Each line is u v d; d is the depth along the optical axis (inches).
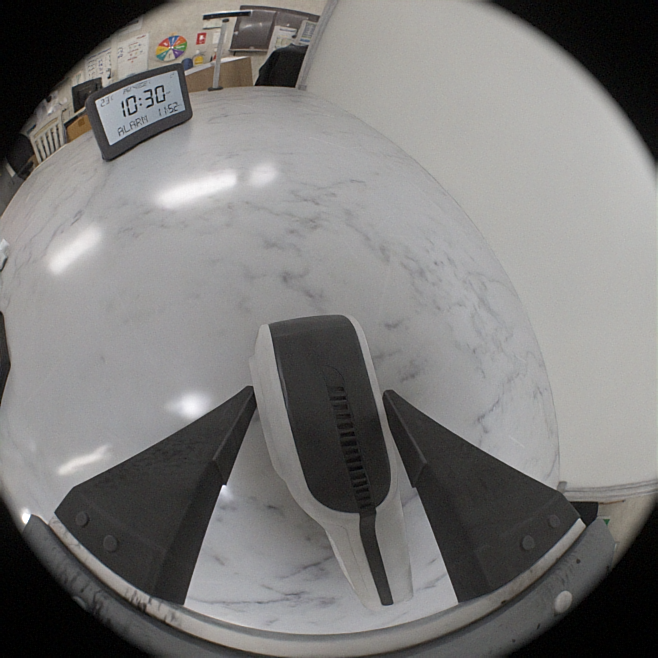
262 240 6.69
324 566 3.78
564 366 9.54
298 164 8.94
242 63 13.95
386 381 6.40
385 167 11.78
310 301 6.48
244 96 13.01
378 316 7.08
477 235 12.84
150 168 6.26
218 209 6.59
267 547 3.67
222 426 2.46
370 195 9.58
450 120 9.53
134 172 5.88
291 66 25.27
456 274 9.60
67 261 3.70
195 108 9.83
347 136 12.55
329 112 14.99
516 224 10.24
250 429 4.83
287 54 21.10
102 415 3.35
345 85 14.30
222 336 5.35
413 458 2.29
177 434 2.09
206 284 5.63
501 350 9.12
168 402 4.32
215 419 2.58
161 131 7.33
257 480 4.41
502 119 6.04
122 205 5.25
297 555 3.78
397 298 7.62
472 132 8.84
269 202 7.39
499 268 12.40
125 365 4.11
